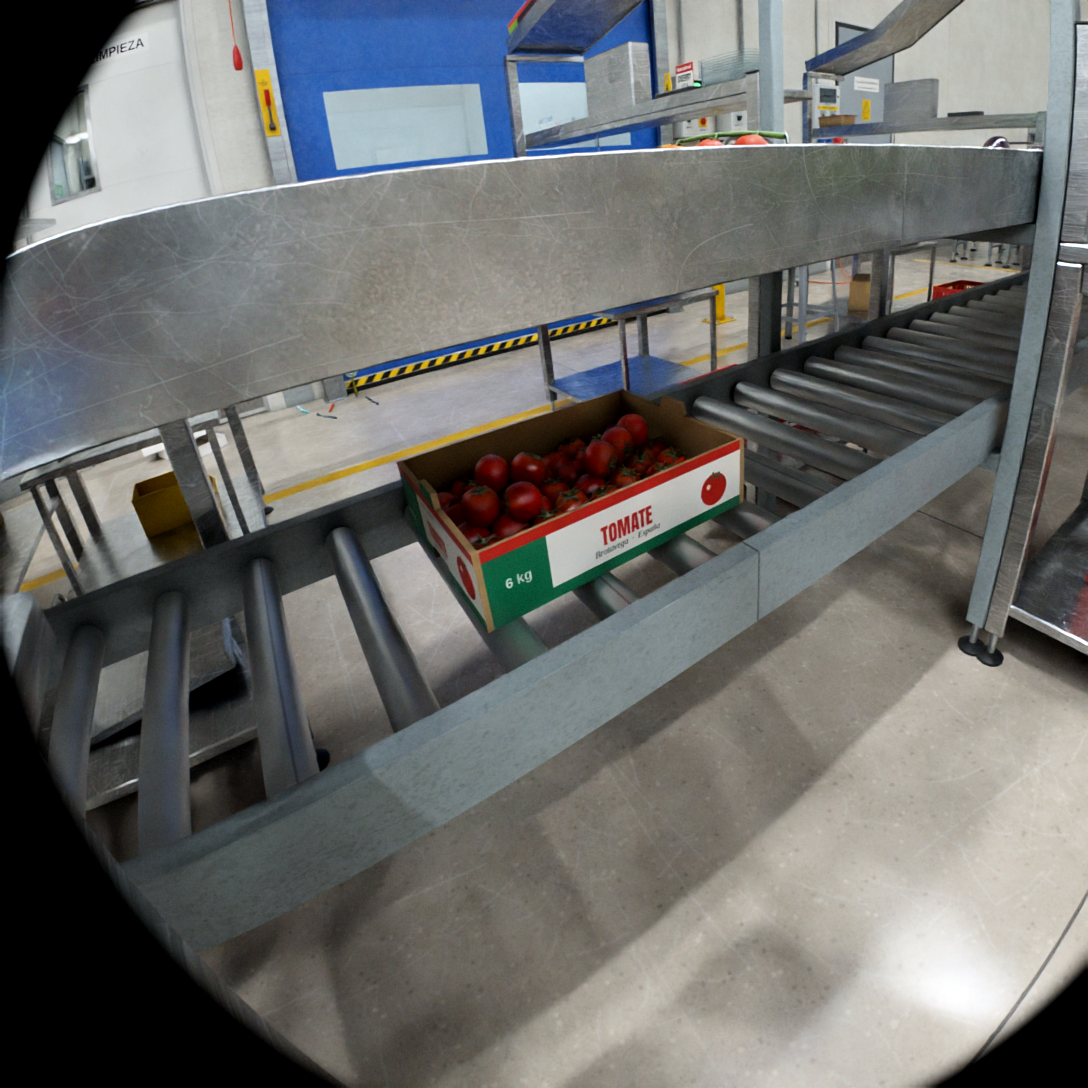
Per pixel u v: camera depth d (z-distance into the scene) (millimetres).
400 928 792
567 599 1470
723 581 653
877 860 832
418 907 822
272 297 303
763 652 1253
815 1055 613
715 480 773
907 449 880
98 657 644
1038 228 856
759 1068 609
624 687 603
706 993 697
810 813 917
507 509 719
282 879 423
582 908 814
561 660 549
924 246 3128
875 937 733
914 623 1283
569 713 565
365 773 448
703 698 1156
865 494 792
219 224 277
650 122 1648
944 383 1249
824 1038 629
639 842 902
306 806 422
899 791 930
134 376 272
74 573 1277
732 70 4055
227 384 302
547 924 795
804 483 865
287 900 431
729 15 4086
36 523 1409
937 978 669
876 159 576
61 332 245
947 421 1025
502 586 616
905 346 1445
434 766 485
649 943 762
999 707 1050
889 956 707
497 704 508
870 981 683
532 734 543
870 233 603
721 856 869
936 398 1151
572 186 391
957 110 6222
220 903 394
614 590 671
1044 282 873
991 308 1785
